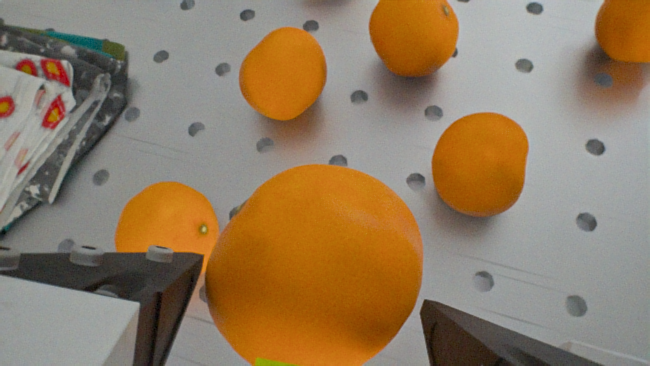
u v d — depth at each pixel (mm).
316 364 115
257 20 381
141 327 78
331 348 112
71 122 344
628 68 334
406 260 117
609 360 250
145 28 389
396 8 300
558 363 98
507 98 334
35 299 69
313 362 114
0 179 324
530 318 279
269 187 123
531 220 301
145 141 349
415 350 279
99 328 67
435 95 340
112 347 64
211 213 285
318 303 108
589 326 274
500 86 338
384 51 313
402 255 117
